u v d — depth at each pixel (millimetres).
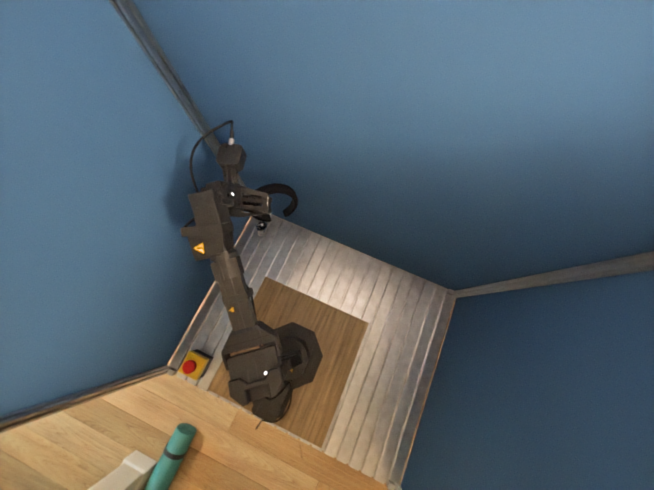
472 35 228
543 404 452
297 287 957
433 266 796
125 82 400
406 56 267
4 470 1465
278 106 421
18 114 305
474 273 712
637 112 229
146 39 385
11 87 292
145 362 748
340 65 308
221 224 419
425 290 944
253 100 434
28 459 1480
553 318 505
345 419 832
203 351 884
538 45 216
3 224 332
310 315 909
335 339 888
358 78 314
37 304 410
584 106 242
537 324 536
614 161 276
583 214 360
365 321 905
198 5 314
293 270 974
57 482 1451
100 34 347
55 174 363
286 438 1513
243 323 456
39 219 367
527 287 604
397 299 935
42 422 1529
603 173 294
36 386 464
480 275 707
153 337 735
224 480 1457
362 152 438
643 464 304
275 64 346
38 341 435
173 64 436
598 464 344
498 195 396
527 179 346
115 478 1291
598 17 188
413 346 892
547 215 391
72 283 449
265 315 908
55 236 394
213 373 866
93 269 476
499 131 300
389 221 637
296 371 785
